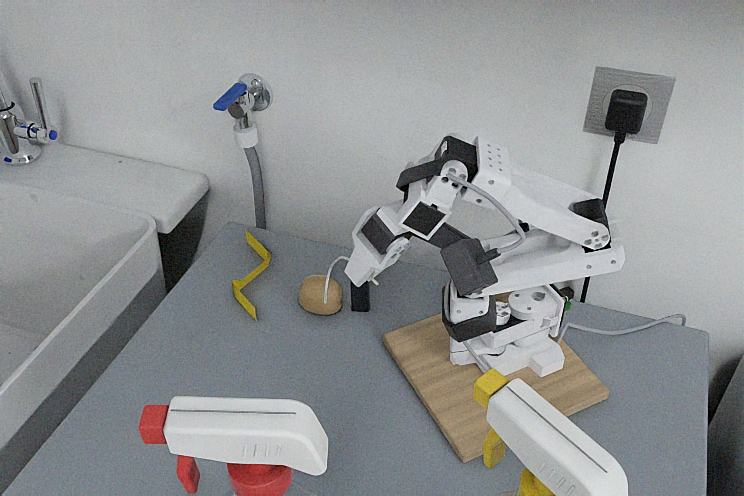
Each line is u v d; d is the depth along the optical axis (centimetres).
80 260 104.4
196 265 88.3
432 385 72.2
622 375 74.4
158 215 94.5
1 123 99.6
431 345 76.2
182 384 74.3
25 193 99.9
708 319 88.0
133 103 99.0
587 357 76.3
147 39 91.2
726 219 78.8
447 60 78.6
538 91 77.2
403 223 59.2
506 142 82.4
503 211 56.3
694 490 64.4
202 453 38.4
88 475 66.3
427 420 70.5
